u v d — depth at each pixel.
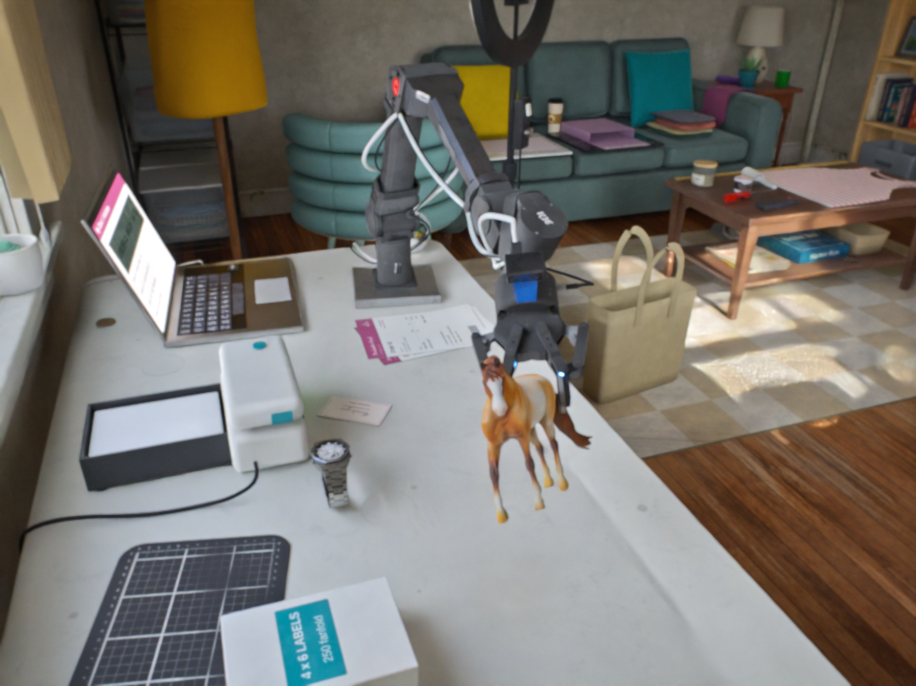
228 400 0.868
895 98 4.123
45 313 1.284
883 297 3.118
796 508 1.953
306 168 2.644
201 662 0.659
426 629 0.695
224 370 0.928
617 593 0.735
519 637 0.687
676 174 3.760
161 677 0.645
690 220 3.997
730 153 3.778
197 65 2.078
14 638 0.683
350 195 2.618
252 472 0.899
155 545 0.786
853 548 1.824
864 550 1.818
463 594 0.732
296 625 0.640
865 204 2.840
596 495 0.865
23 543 0.811
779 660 0.667
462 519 0.828
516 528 0.816
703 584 0.746
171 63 2.071
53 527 0.813
